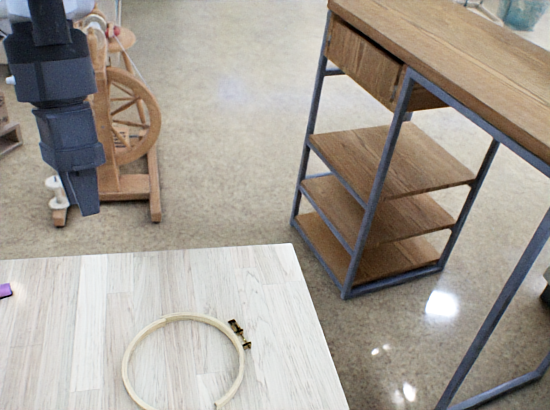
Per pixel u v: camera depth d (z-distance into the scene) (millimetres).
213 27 4088
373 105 3381
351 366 1779
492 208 2638
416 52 1434
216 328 770
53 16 529
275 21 4386
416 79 1423
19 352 696
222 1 4610
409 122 2217
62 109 589
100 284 806
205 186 2464
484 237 2441
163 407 662
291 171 2659
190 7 4378
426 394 1732
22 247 2006
